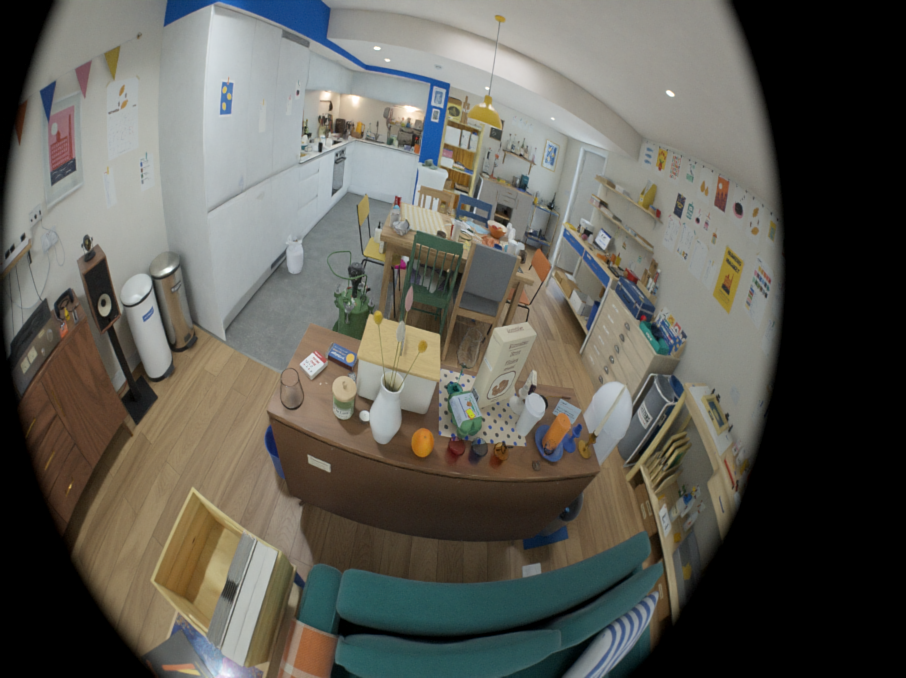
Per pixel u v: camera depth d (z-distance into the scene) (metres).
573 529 1.047
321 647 0.339
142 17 0.744
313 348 1.010
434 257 2.127
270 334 2.047
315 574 0.522
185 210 1.462
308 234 3.577
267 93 1.841
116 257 1.044
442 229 2.370
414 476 0.737
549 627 0.326
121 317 1.115
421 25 2.340
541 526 0.863
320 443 0.746
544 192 4.830
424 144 4.654
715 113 0.454
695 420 0.664
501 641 0.292
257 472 1.180
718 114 0.424
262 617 0.323
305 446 0.774
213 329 1.825
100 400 0.629
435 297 2.110
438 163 4.727
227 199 1.665
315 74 3.140
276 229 2.527
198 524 0.497
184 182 1.384
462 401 0.856
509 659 0.232
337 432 0.759
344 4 2.221
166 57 1.064
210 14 0.966
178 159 1.329
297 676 0.239
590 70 1.636
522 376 2.214
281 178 2.432
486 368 0.870
